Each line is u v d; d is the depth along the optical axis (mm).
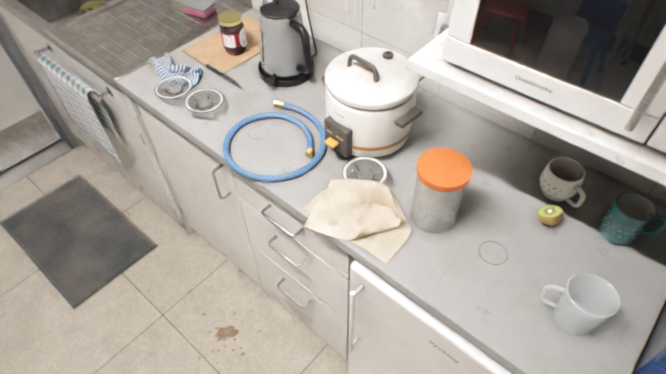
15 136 2449
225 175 1428
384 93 1097
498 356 912
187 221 2102
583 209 1129
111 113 1788
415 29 1329
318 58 1562
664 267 1023
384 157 1257
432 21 1275
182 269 2084
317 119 1339
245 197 1424
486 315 958
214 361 1814
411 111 1161
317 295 1510
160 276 2063
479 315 959
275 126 1347
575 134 738
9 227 2251
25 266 2114
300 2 1587
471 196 1162
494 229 1096
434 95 1422
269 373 1779
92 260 2119
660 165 689
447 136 1304
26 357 1845
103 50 1631
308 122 1355
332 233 1097
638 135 694
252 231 1571
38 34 1815
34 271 2096
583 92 711
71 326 1923
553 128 758
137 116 1644
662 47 607
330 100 1163
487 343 921
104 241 2185
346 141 1180
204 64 1548
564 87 726
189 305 1970
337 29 1543
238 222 1615
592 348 911
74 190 2394
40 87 2304
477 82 827
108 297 2003
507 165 1228
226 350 1841
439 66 860
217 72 1508
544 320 949
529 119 778
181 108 1409
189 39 1652
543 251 1055
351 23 1484
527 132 1280
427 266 1036
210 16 1766
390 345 1226
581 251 1053
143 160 1885
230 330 1893
